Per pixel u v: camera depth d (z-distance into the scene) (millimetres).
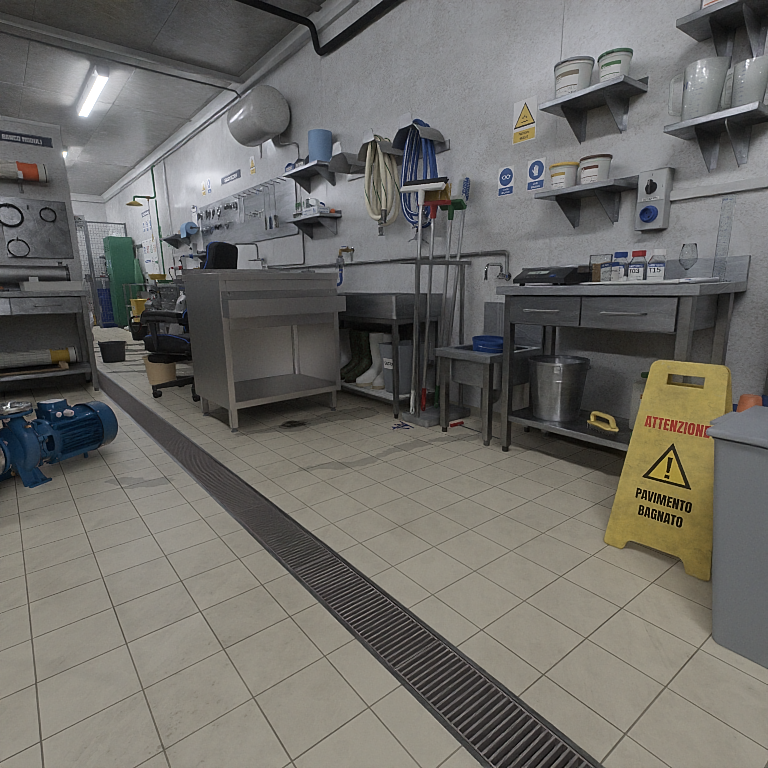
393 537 1702
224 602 1380
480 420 3091
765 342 1971
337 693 1071
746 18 1780
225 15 3990
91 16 4017
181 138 6877
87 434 2445
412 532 1733
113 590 1452
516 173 2750
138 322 8202
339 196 4136
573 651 1179
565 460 2389
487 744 968
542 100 2573
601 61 2155
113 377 4815
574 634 1233
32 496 2118
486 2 2764
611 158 2262
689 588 1410
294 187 4675
